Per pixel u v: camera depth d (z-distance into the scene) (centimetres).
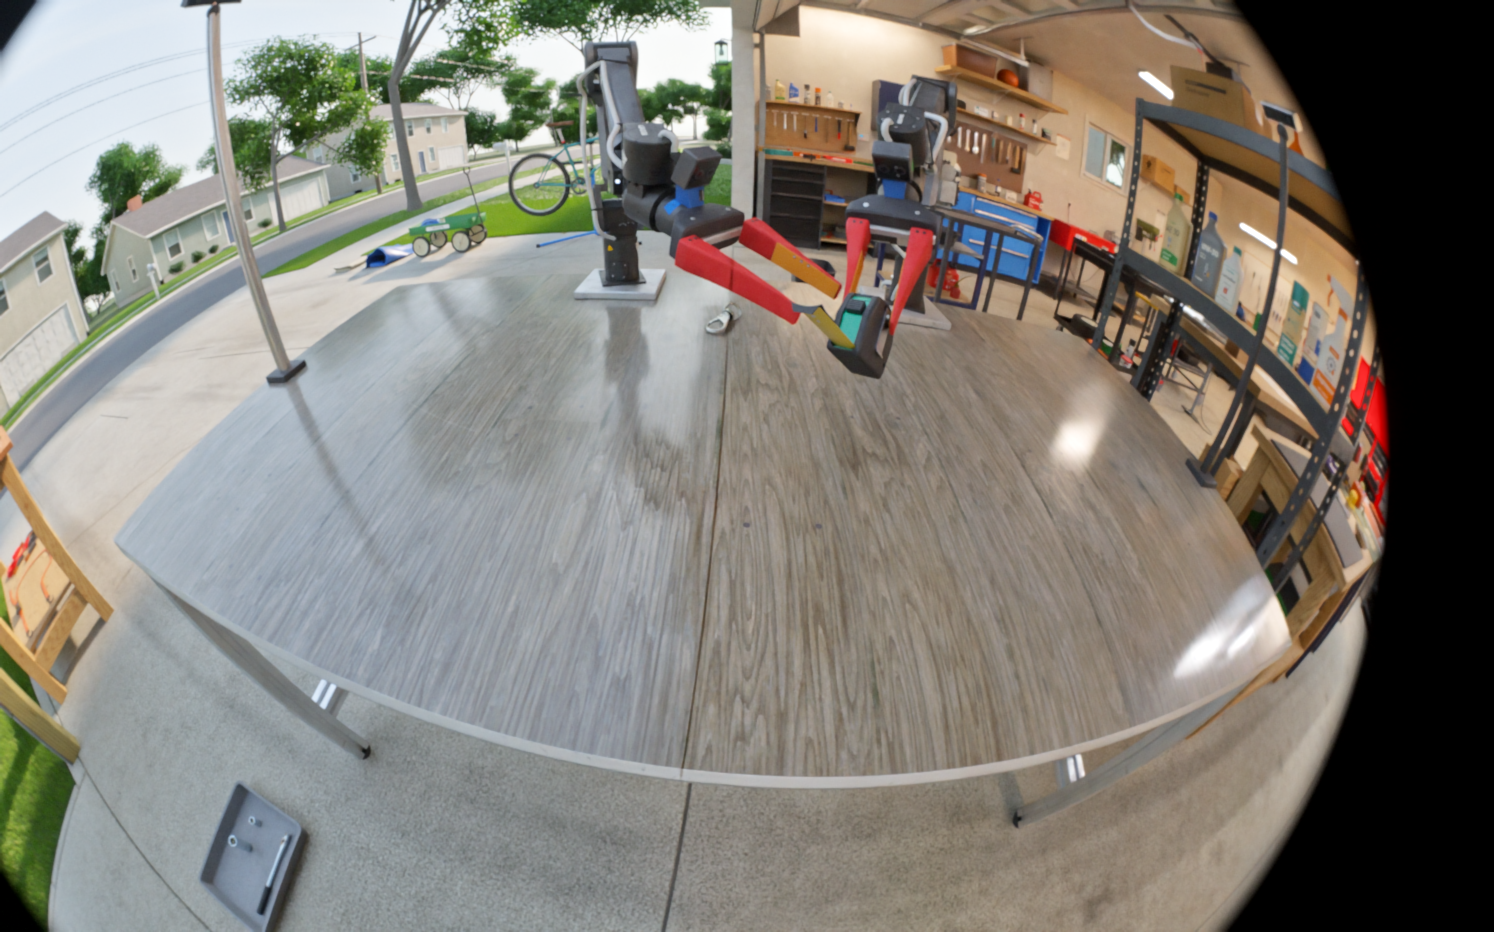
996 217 341.4
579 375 57.8
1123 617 24.4
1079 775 49.0
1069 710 20.3
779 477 41.7
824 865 66.1
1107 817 48.9
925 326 69.9
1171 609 22.8
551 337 67.4
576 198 712.4
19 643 47.5
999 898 47.2
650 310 74.0
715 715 25.4
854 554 34.2
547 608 32.0
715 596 32.3
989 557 32.3
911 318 69.6
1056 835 53.0
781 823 75.1
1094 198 303.1
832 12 286.0
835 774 21.6
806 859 67.8
